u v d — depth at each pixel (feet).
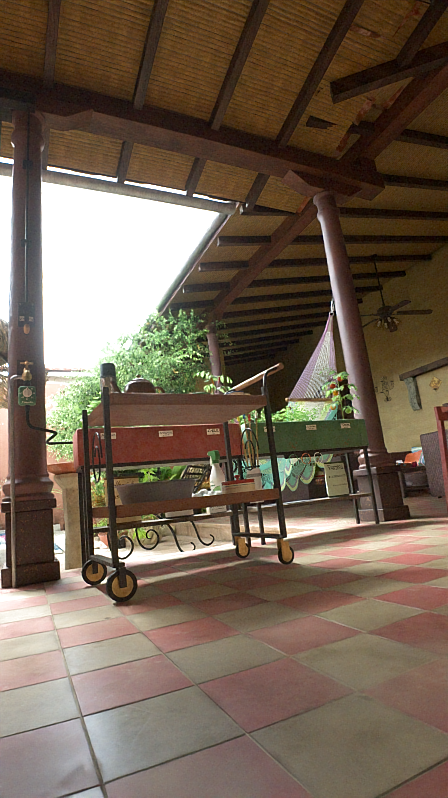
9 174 11.045
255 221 16.491
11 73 8.912
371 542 7.238
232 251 18.468
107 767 1.733
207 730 1.960
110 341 23.991
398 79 10.453
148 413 6.121
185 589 5.188
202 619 3.828
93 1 8.215
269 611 3.852
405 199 17.950
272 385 42.300
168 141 10.642
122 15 8.540
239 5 8.778
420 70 10.324
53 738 2.002
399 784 1.441
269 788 1.508
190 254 17.529
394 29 9.743
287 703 2.135
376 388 29.904
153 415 6.302
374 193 13.470
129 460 7.874
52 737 2.012
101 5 8.314
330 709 2.023
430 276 25.717
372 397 11.176
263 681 2.425
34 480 7.107
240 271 20.423
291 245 19.435
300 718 1.975
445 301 24.817
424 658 2.456
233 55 9.644
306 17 9.221
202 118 10.883
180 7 8.614
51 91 9.210
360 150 13.060
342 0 9.034
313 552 6.926
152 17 8.534
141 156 11.488
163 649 3.143
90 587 5.938
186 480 5.938
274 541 8.965
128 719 2.136
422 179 16.486
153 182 12.280
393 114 11.824
